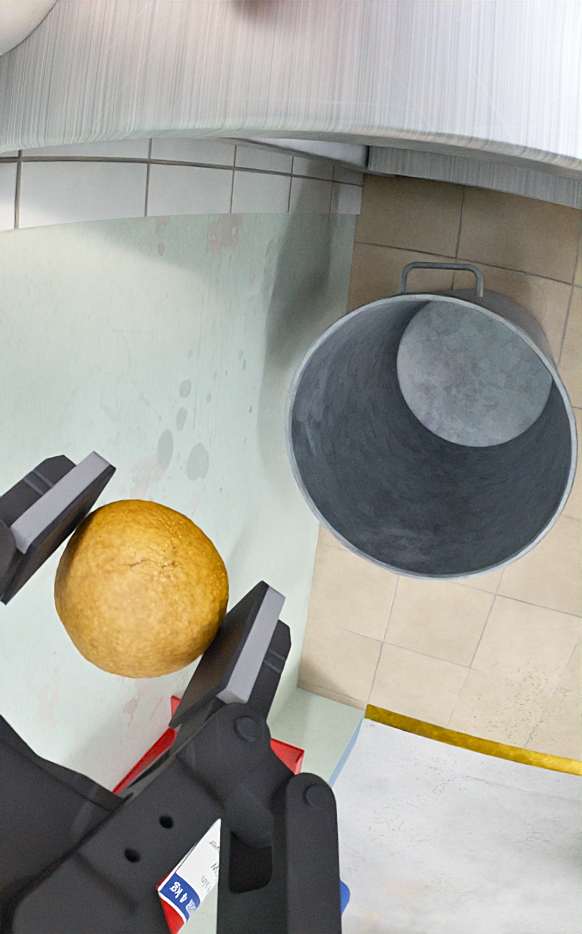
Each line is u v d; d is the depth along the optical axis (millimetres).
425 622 1236
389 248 1001
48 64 199
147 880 70
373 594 1266
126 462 586
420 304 955
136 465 600
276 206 715
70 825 75
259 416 847
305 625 1373
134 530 132
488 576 1138
